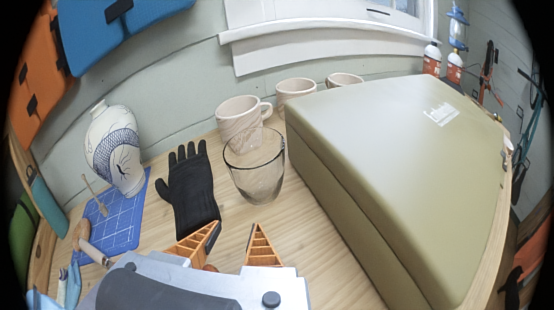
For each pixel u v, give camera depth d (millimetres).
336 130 214
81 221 248
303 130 244
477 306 93
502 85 593
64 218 256
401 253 123
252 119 365
